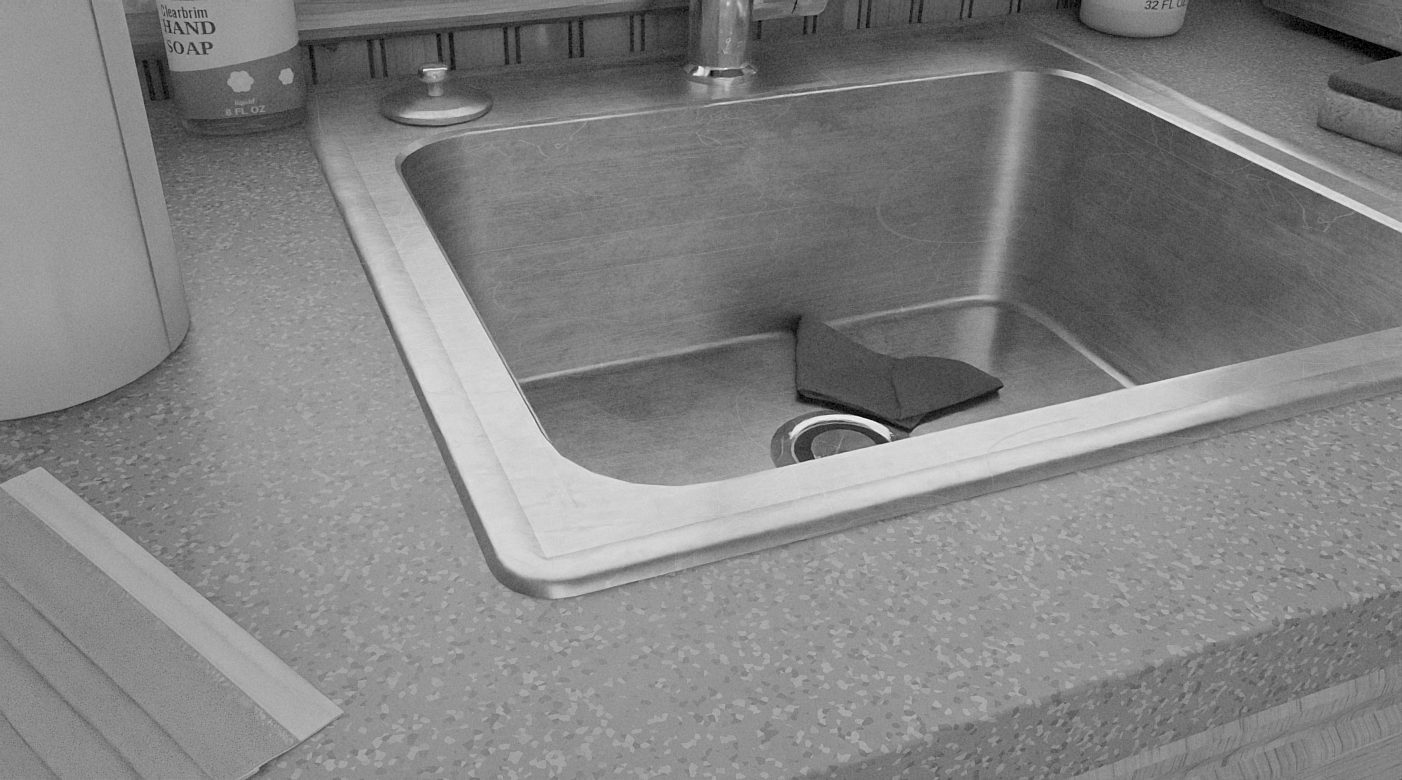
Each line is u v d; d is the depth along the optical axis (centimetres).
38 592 37.8
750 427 78.1
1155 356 81.0
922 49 88.4
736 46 80.2
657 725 34.4
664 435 77.1
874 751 33.7
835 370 82.7
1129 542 41.6
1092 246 85.3
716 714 34.8
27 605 37.5
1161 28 91.8
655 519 41.8
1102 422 47.4
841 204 85.2
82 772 32.2
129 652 35.9
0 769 32.5
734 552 40.6
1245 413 47.9
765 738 34.0
